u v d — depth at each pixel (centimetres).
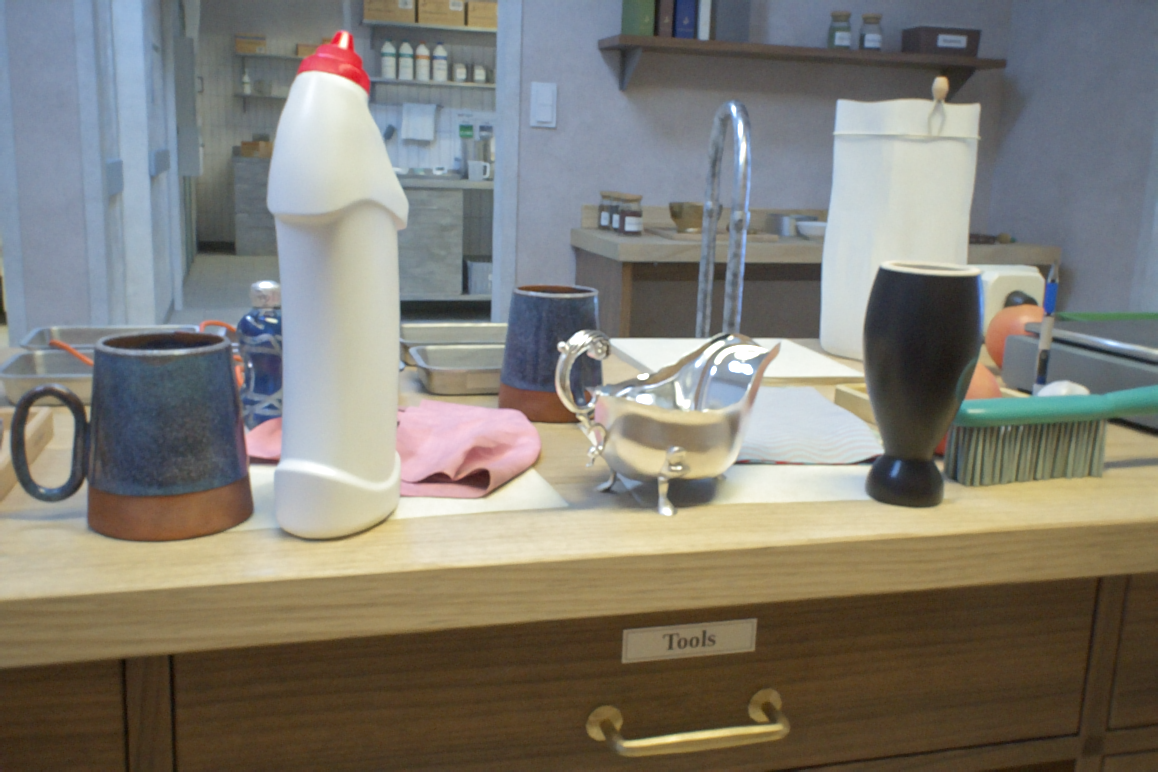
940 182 123.7
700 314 254.8
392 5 677.9
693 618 71.1
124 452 63.4
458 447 78.8
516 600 64.2
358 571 61.4
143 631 58.6
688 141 331.3
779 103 336.7
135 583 58.4
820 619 73.8
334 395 64.1
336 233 61.9
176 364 63.3
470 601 63.4
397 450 79.0
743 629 72.3
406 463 78.7
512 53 311.0
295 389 64.4
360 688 65.8
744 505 75.1
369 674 65.8
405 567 62.1
